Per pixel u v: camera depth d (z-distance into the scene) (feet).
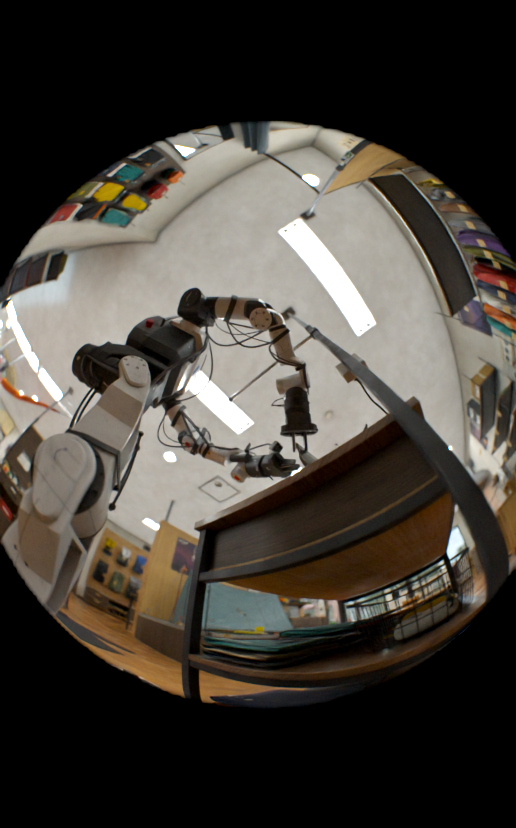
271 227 4.468
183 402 7.447
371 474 1.171
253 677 0.432
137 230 3.284
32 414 7.634
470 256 2.153
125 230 2.860
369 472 1.191
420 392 7.210
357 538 0.867
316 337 2.543
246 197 3.860
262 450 8.627
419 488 0.877
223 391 7.232
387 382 7.029
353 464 1.311
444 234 2.277
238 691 0.919
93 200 1.065
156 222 3.658
